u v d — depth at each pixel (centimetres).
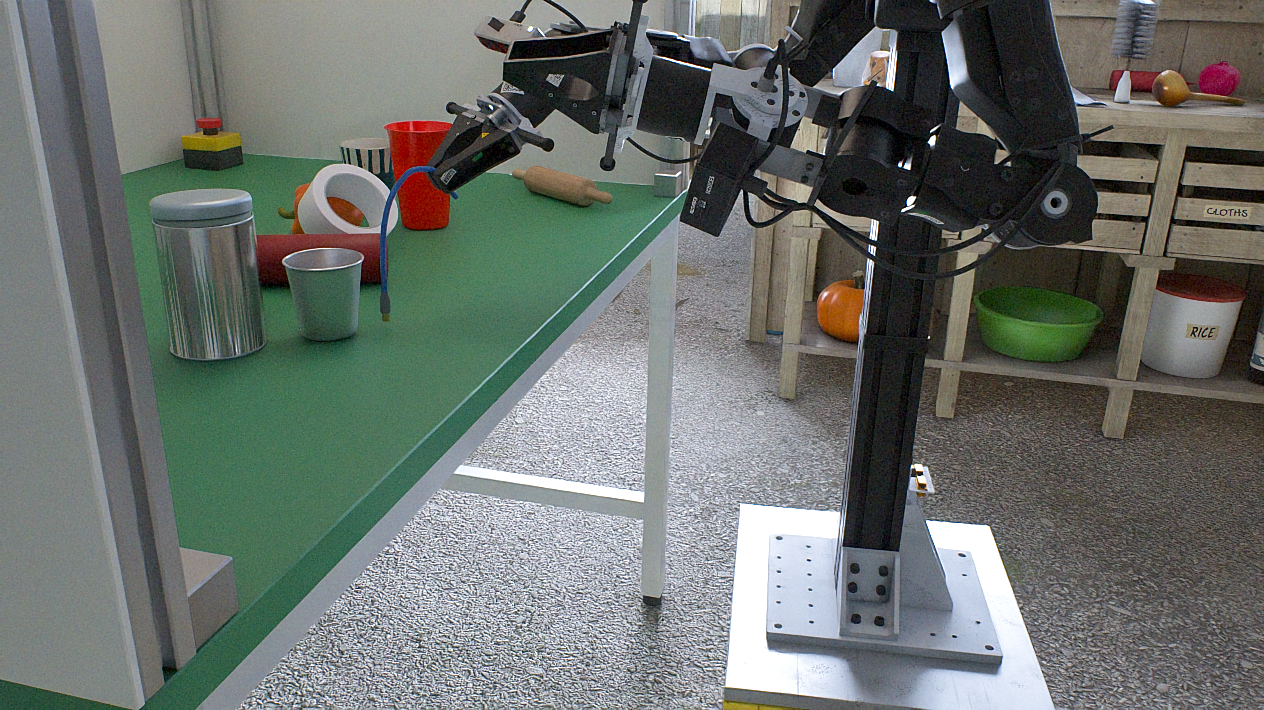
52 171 40.7
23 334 43.0
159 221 88.0
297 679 169.0
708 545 211.0
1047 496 234.3
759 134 73.5
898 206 74.9
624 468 242.0
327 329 96.1
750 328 324.2
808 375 299.6
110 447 45.6
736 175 69.1
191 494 69.2
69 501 45.7
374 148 138.5
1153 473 246.4
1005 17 72.0
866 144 73.1
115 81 161.7
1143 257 247.3
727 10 699.8
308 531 65.2
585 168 169.7
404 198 135.2
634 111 74.4
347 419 80.9
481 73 168.7
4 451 45.6
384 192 124.3
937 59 90.4
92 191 43.3
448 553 205.4
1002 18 72.1
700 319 344.0
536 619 186.0
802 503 228.4
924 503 229.8
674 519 220.5
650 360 173.5
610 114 76.0
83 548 46.5
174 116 175.7
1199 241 242.9
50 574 47.6
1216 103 251.9
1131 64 274.1
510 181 167.9
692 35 156.7
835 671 101.6
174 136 176.3
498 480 189.9
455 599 191.1
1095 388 295.8
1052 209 71.7
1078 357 272.9
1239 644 184.2
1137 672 176.1
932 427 267.9
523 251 128.3
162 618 51.1
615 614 188.0
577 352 312.4
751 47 112.0
